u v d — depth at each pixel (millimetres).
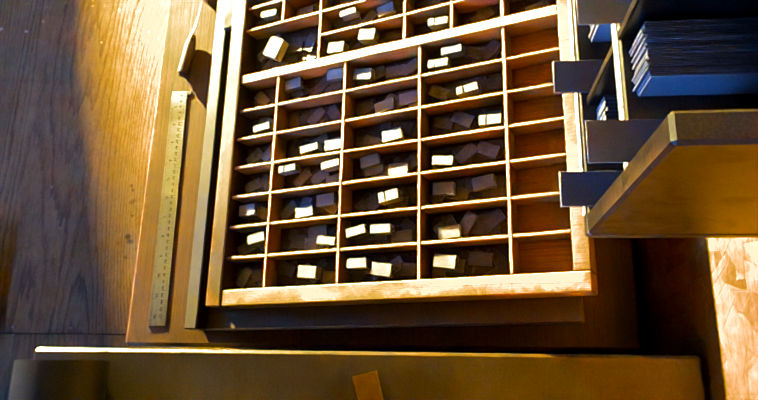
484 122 631
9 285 1746
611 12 283
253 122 793
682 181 238
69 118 1872
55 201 1803
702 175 231
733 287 497
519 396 554
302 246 705
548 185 609
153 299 786
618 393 547
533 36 656
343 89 715
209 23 889
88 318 1699
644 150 230
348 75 724
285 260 718
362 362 574
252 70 810
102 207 1784
